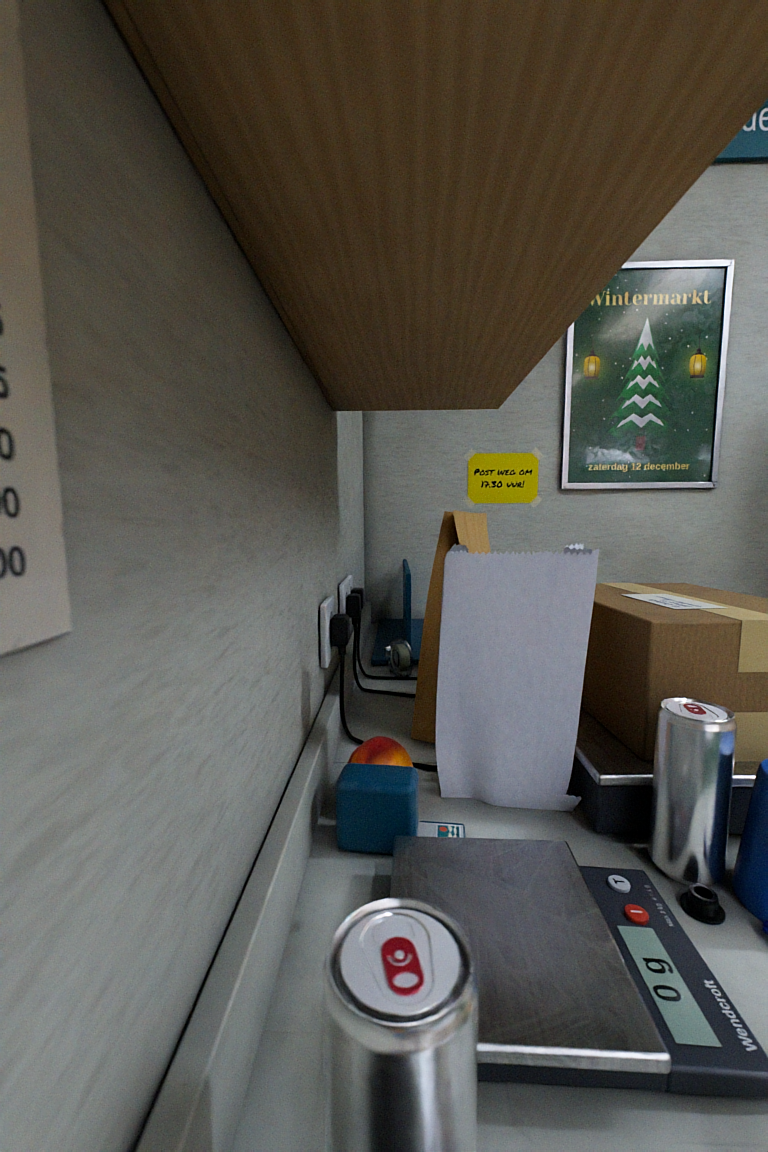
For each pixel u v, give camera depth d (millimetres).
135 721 189
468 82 198
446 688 508
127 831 183
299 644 504
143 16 171
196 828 245
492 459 1457
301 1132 244
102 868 167
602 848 455
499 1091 261
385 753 508
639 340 1401
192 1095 199
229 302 296
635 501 1462
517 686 491
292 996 314
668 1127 245
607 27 176
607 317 1395
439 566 656
